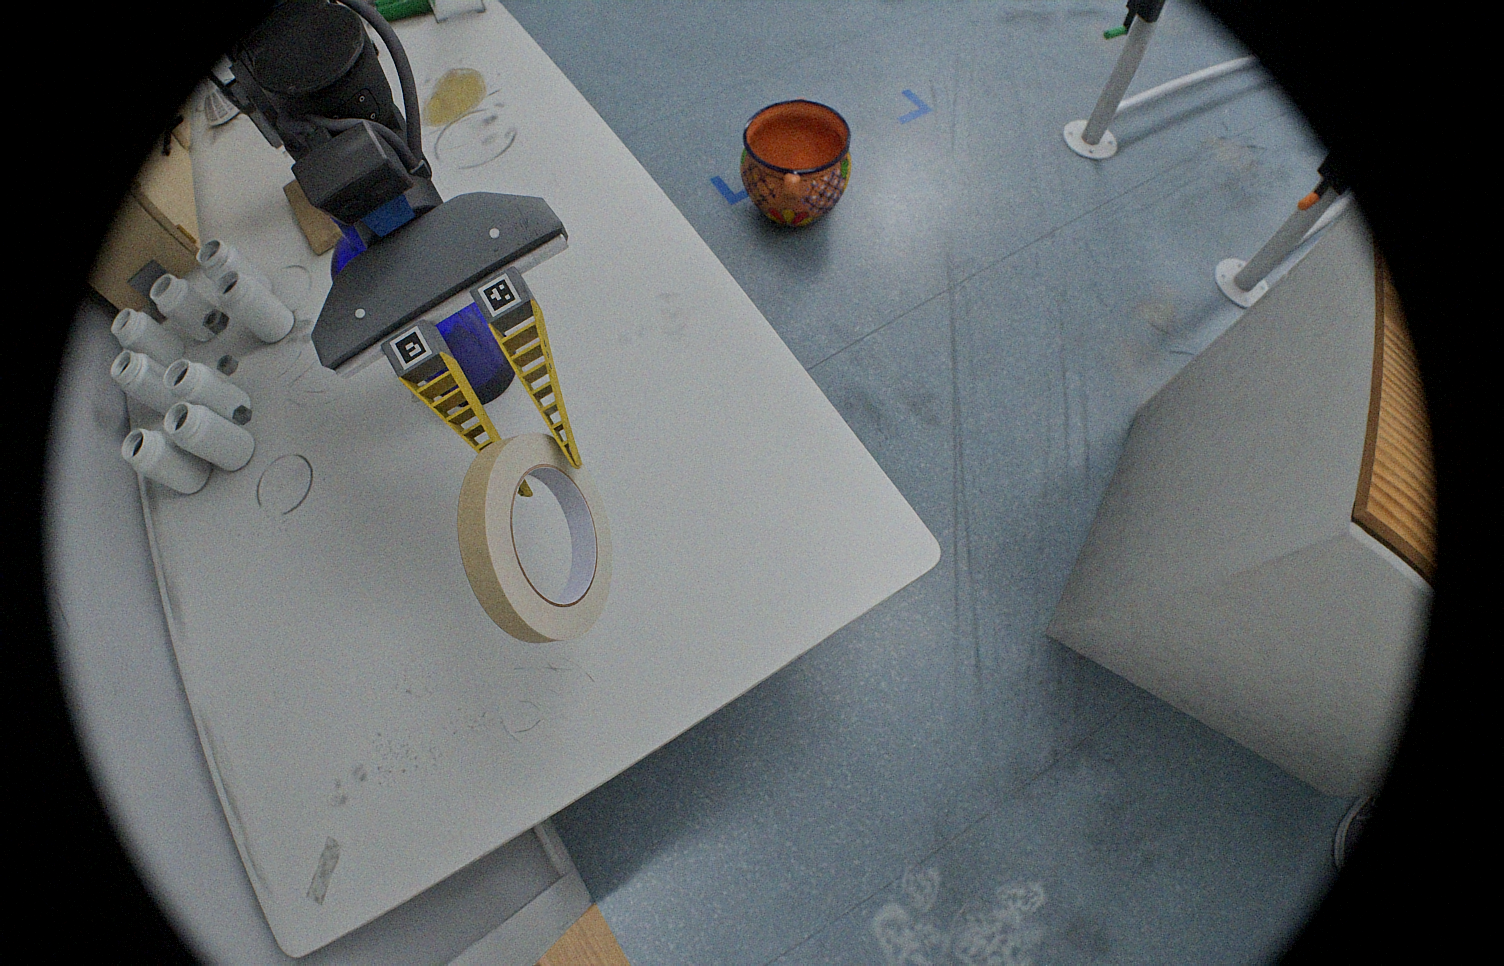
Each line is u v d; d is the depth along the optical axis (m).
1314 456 0.630
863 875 1.126
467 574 0.282
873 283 1.525
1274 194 1.586
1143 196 1.586
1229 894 1.062
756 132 1.469
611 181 0.687
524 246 0.324
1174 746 1.161
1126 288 1.492
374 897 0.470
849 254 1.556
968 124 1.687
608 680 0.517
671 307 0.628
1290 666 0.784
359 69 0.251
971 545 1.310
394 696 0.521
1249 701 0.957
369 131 0.250
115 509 0.563
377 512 0.575
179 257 0.670
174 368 0.547
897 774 1.179
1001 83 1.742
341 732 0.513
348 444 0.600
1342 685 0.736
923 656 1.245
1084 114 1.692
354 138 0.249
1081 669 1.219
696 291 0.632
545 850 1.102
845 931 1.097
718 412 0.589
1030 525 1.317
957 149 1.657
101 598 0.489
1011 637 1.247
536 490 0.573
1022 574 1.285
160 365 0.594
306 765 0.505
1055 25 1.836
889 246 1.558
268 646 0.539
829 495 0.558
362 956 0.558
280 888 0.472
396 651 0.533
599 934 1.112
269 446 0.605
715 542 0.549
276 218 0.709
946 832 1.142
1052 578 1.279
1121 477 1.274
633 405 0.595
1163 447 1.120
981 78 1.751
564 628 0.322
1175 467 1.021
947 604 1.275
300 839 0.485
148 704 0.488
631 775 1.203
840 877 1.128
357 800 0.495
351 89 0.255
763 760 1.200
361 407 0.612
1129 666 1.134
